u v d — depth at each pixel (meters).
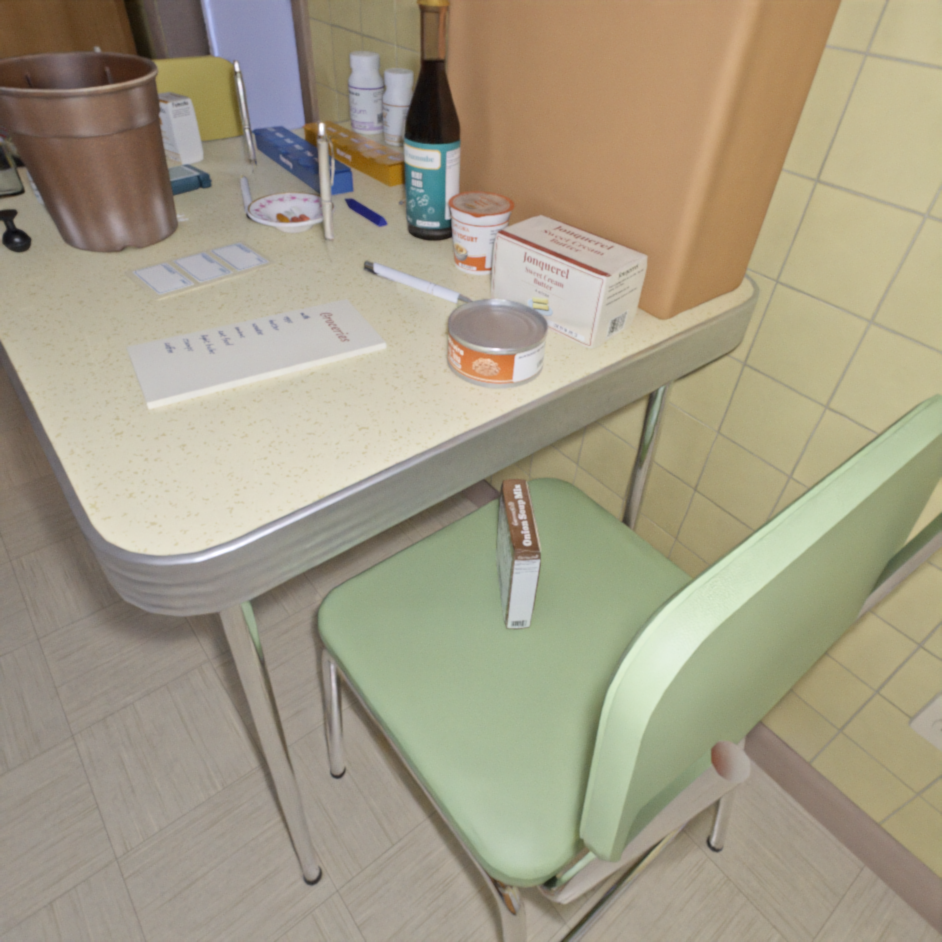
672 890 0.927
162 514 0.412
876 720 0.857
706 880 0.938
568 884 0.495
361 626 0.693
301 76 1.336
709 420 0.877
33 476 1.483
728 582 0.306
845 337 0.691
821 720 0.933
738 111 0.521
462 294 0.633
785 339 0.745
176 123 0.863
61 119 0.583
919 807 0.859
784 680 0.479
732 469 0.879
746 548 0.327
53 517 1.393
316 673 1.151
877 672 0.827
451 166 0.698
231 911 0.881
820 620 0.455
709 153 0.529
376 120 1.037
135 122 0.621
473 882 0.922
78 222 0.658
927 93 0.555
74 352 0.543
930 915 0.904
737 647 0.335
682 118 0.533
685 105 0.527
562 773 0.587
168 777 1.007
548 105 0.633
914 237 0.605
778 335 0.750
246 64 1.862
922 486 0.460
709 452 0.900
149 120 0.636
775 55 0.511
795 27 0.508
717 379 0.841
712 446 0.891
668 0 0.503
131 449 0.457
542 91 0.632
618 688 0.298
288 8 1.647
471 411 0.510
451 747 0.600
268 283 0.652
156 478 0.436
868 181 0.616
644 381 0.615
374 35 1.112
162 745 1.043
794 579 0.344
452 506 1.479
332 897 0.899
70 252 0.681
